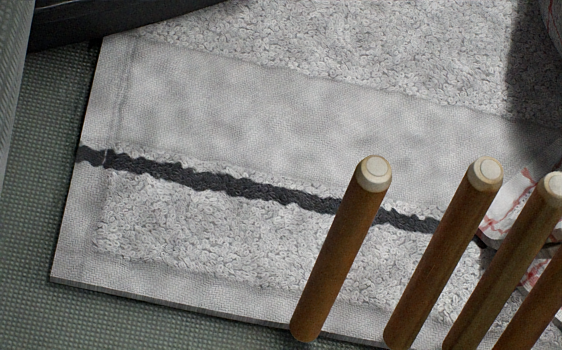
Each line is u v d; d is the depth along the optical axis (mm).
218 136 503
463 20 548
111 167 489
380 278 487
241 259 481
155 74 511
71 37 502
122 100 503
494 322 486
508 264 421
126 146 494
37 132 495
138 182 488
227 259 480
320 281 433
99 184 485
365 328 476
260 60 522
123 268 471
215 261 479
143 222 481
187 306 470
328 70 525
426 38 540
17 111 498
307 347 474
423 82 530
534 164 516
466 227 407
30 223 478
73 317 464
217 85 513
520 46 546
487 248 500
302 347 474
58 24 490
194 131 502
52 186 486
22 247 473
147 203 485
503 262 422
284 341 474
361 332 475
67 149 494
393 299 484
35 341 458
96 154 490
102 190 484
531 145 525
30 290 466
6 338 457
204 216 486
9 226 476
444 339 473
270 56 523
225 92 512
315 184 500
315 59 526
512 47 545
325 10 538
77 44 516
